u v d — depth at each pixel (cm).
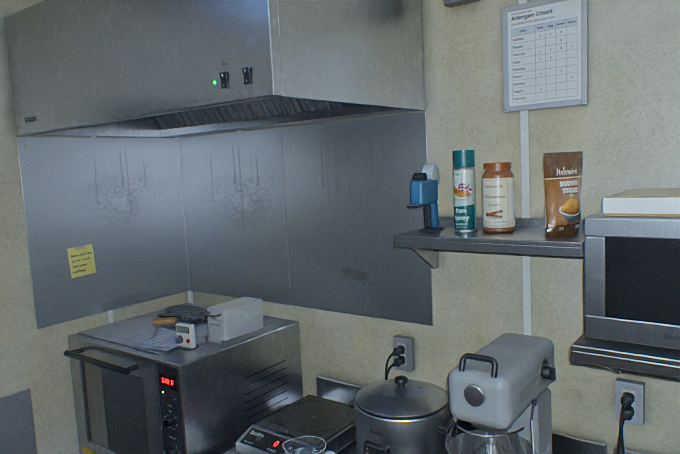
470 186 166.8
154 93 157.3
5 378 209.5
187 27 146.0
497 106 173.6
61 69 185.1
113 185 241.4
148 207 255.2
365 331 214.0
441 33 181.9
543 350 148.8
